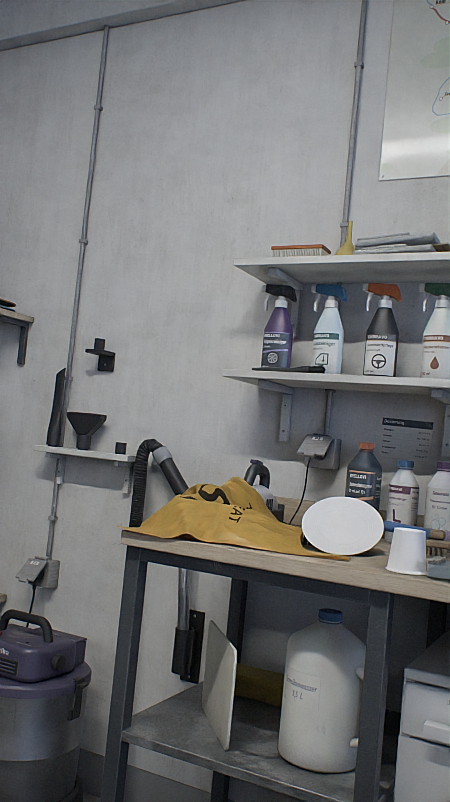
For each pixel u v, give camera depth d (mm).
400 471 1825
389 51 2045
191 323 2251
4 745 1886
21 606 2440
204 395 2206
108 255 2420
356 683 1468
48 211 2556
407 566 1346
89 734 2272
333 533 1571
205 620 2132
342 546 1535
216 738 1564
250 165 2212
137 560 1577
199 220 2275
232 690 1501
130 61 2458
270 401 2107
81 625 2325
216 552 1470
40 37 2618
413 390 1815
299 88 2163
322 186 2100
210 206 2262
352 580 1341
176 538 1523
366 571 1333
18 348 2534
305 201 2119
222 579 2121
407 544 1353
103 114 2488
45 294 2525
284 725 1496
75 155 2526
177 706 1729
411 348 1940
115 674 1574
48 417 2467
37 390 2500
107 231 2431
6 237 2634
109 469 2335
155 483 2253
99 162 2475
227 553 1459
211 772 2078
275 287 1993
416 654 1858
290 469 2060
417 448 1905
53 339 2490
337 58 2118
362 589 1354
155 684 2186
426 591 1281
